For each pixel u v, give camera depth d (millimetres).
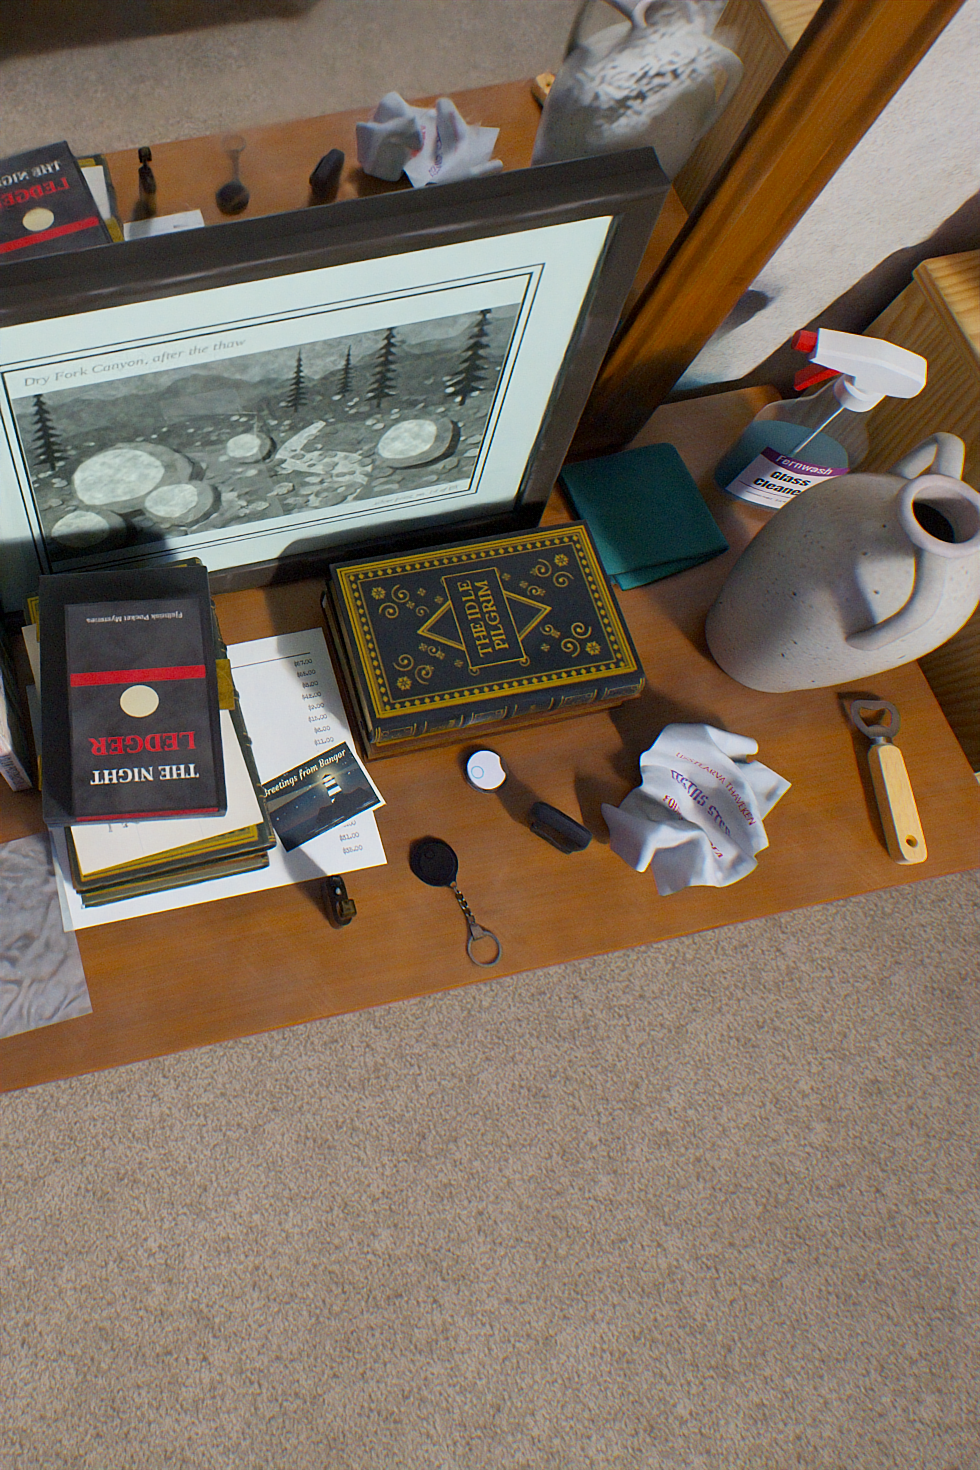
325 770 1050
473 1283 1535
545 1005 1677
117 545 1043
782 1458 1450
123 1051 957
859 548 856
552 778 1045
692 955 1701
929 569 809
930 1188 1570
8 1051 959
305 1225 1567
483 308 879
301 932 994
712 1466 1448
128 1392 1493
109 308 790
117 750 864
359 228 786
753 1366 1491
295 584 1130
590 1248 1549
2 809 1044
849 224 995
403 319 871
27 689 1090
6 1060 956
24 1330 1524
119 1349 1513
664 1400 1478
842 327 1176
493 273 850
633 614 1109
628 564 1118
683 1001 1675
